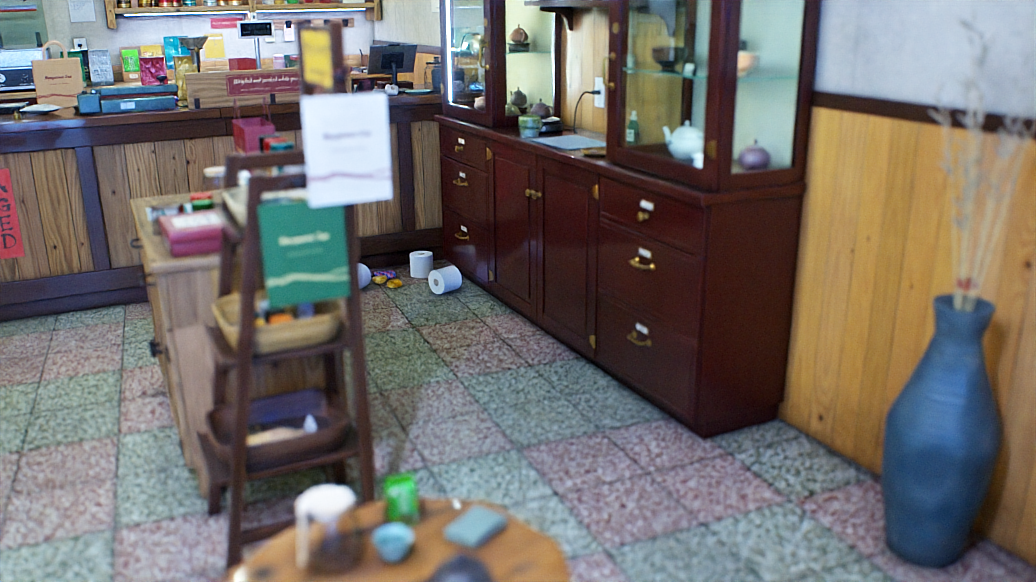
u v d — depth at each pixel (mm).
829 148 2603
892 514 2195
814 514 2428
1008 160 2085
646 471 2665
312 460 2218
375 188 2025
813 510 2447
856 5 2440
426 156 4636
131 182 4027
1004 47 2059
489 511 1625
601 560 2242
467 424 2972
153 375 3377
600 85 3649
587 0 3307
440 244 4793
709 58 2481
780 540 2313
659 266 2826
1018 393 2153
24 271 3929
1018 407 2158
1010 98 2066
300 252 1995
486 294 4281
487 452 2787
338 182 1983
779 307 2816
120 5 5411
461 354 3560
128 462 2732
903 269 2423
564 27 3857
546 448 2809
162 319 2395
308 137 1924
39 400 3164
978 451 2028
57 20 5456
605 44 3581
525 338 3722
